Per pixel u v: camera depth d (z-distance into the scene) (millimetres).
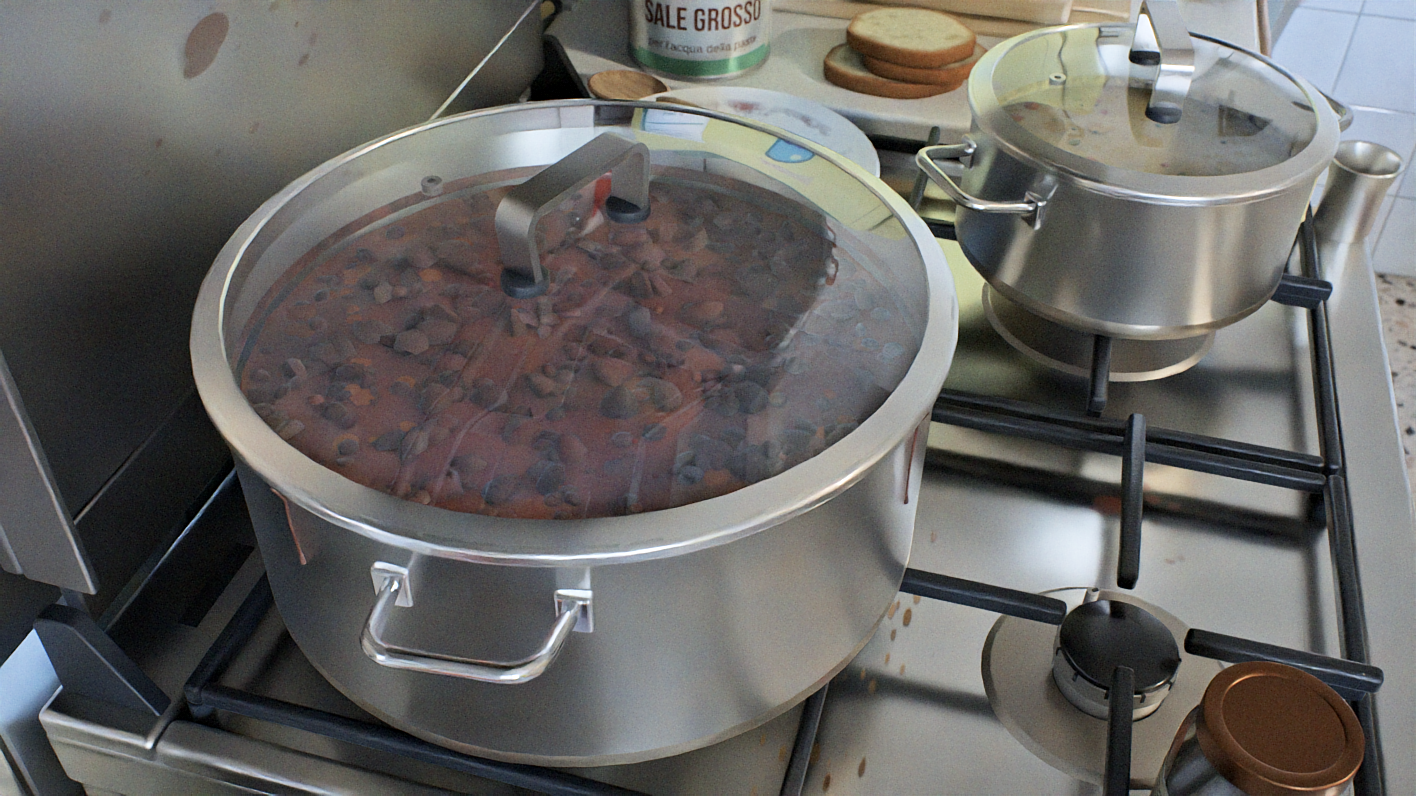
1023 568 662
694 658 483
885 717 594
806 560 480
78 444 538
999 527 683
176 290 583
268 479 457
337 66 681
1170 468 718
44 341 508
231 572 638
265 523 504
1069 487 706
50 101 487
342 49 682
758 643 494
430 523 437
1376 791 536
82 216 516
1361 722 561
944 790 566
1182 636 627
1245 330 811
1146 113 702
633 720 498
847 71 986
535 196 495
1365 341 785
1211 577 659
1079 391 766
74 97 499
